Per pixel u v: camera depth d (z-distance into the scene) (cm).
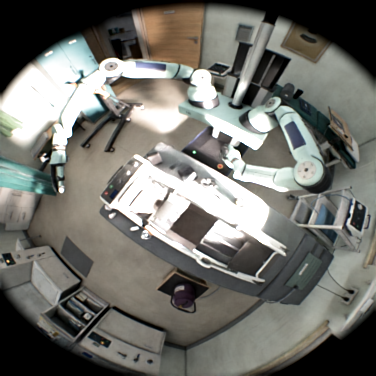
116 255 117.2
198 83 42.9
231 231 68.1
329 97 71.8
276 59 22.3
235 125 56.6
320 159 23.0
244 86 41.7
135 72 27.9
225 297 111.9
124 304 101.9
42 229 112.1
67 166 133.6
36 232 109.1
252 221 69.5
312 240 68.3
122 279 111.2
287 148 151.6
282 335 39.5
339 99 62.7
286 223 70.1
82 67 51.1
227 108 59.1
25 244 85.8
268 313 79.7
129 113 136.6
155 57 120.3
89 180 131.5
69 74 47.3
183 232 54.9
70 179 130.4
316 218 83.5
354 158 81.1
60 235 114.5
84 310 65.3
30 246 93.4
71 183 129.4
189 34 60.0
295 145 29.0
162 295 109.9
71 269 104.9
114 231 122.5
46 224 114.7
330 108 77.1
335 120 70.4
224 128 60.9
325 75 47.8
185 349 75.7
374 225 44.4
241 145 118.0
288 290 60.0
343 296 32.1
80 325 39.7
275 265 64.6
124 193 32.4
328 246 82.6
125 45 170.2
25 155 82.6
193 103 56.5
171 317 101.7
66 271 92.3
